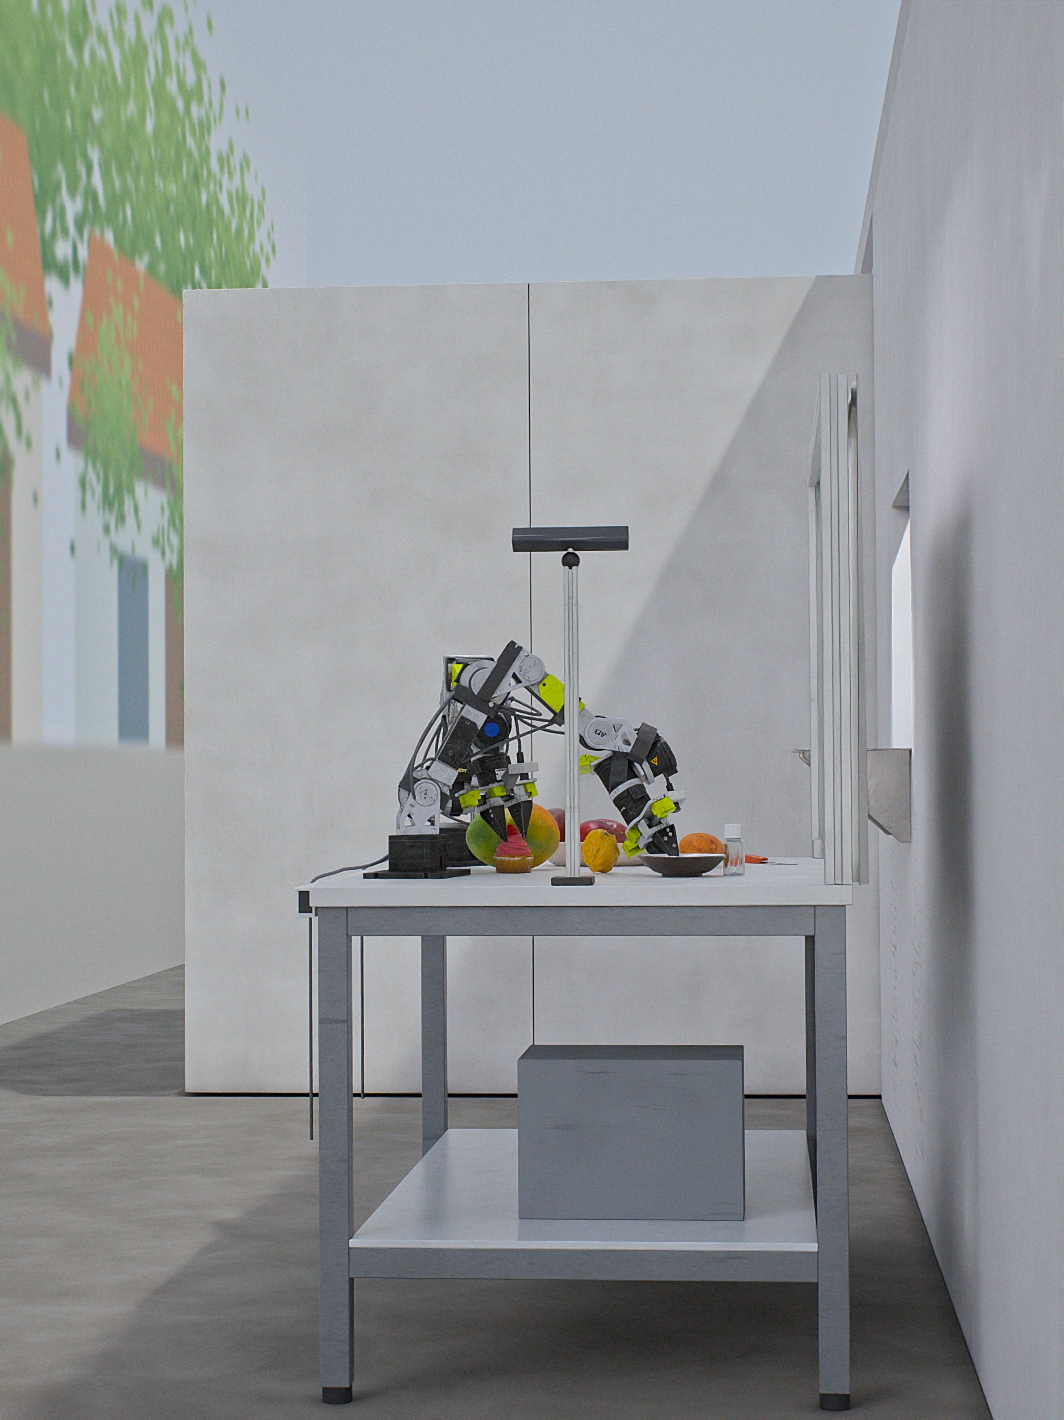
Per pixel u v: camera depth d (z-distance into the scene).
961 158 4.052
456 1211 4.027
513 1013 7.384
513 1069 7.380
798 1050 7.314
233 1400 3.817
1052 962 2.862
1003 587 3.407
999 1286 3.563
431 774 4.110
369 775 7.436
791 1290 4.593
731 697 7.355
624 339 7.406
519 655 4.133
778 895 3.742
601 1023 7.363
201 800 7.475
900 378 5.904
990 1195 3.695
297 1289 4.633
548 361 7.423
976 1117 3.931
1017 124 3.165
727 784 7.350
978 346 3.766
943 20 4.420
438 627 7.430
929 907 5.025
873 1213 5.381
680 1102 3.936
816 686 4.894
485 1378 3.944
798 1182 4.286
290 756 7.457
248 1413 3.739
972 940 3.977
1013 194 3.223
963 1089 4.189
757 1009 7.327
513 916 3.784
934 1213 4.958
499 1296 4.558
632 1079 3.943
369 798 7.434
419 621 7.435
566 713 3.805
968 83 3.903
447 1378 3.946
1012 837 3.314
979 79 3.707
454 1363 4.045
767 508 7.360
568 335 7.420
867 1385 3.882
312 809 7.447
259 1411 3.750
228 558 7.486
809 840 7.326
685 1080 3.936
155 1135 6.615
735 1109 3.929
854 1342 4.173
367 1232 3.849
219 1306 4.490
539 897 3.772
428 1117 4.921
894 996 6.451
